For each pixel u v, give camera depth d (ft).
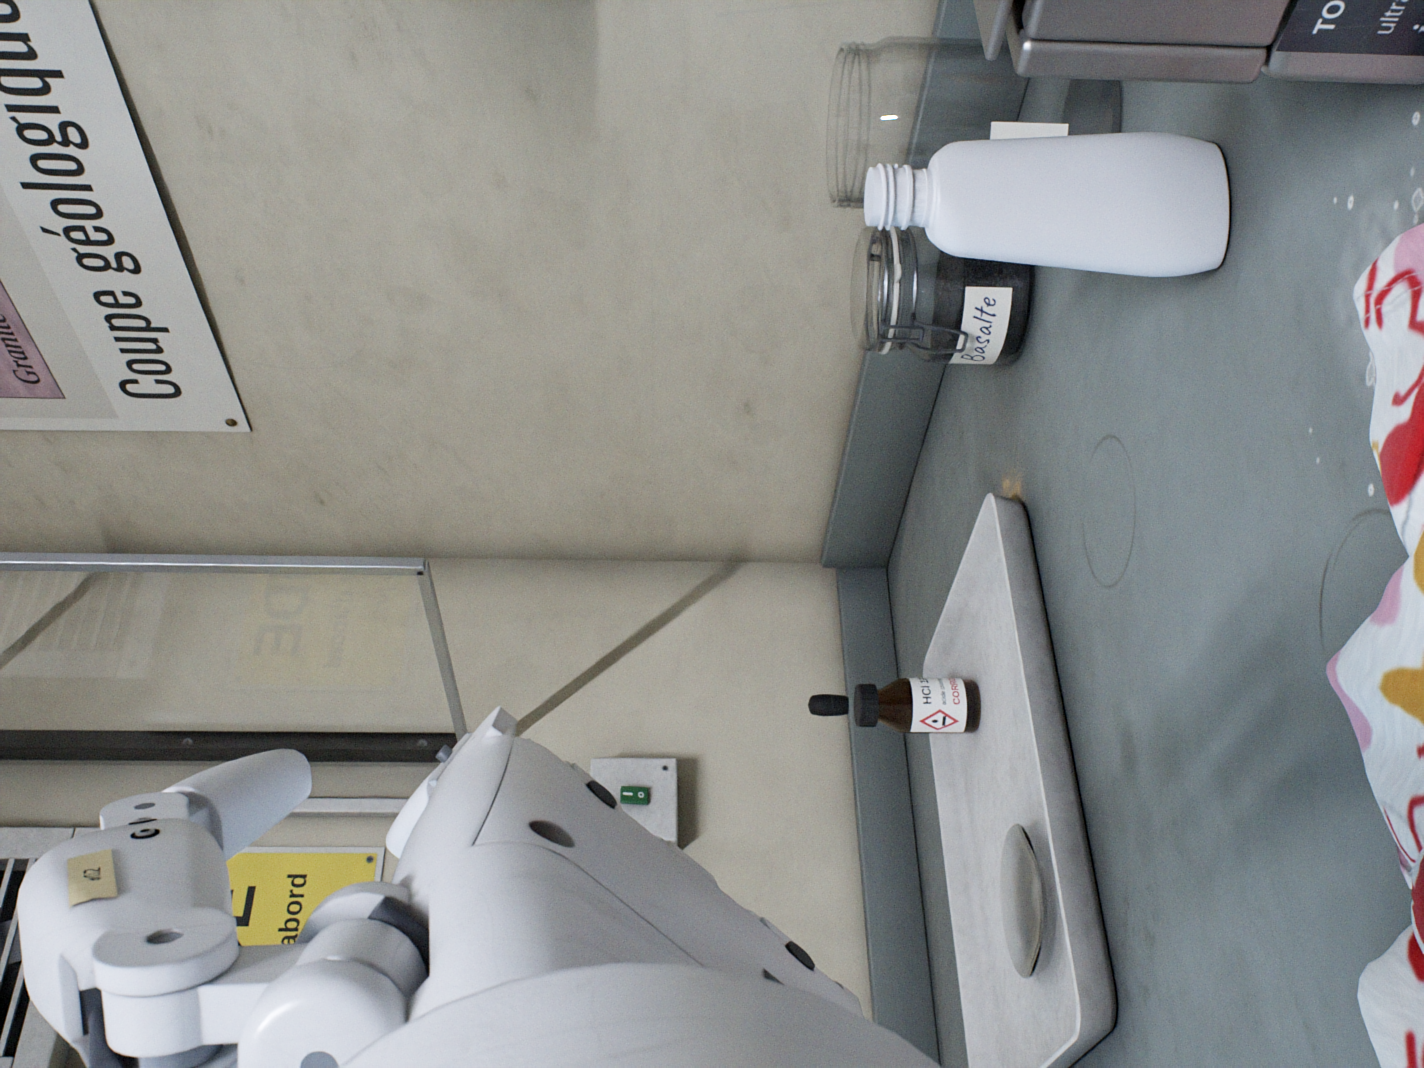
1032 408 2.462
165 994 0.461
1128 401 1.973
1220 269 1.662
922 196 1.619
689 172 2.743
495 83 2.556
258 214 2.817
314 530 3.788
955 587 2.766
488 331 3.124
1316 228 1.425
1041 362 2.410
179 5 2.407
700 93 2.583
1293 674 1.461
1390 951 1.190
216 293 3.007
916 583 3.486
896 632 3.752
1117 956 1.986
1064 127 2.007
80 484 3.590
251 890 3.325
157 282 2.951
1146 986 1.871
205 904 0.510
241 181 2.743
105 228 2.819
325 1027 0.438
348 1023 0.438
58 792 3.453
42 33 2.438
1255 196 1.569
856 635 3.776
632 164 2.723
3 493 3.618
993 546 2.620
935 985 3.197
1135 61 1.130
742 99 2.596
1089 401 2.146
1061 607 2.275
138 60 2.501
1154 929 1.845
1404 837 1.154
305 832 3.424
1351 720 1.241
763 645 3.803
